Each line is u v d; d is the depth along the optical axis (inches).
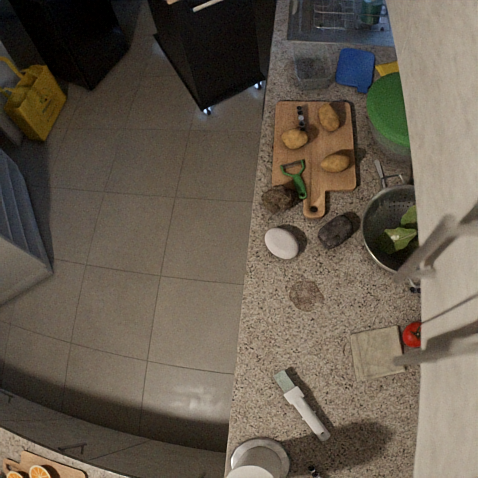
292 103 49.87
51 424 45.91
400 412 31.52
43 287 75.17
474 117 12.26
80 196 86.31
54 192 87.27
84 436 45.28
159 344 68.95
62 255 78.96
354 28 56.37
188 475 37.78
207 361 67.09
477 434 8.59
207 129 93.42
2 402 47.63
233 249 78.24
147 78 103.60
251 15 78.73
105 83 104.14
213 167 88.06
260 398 33.41
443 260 14.60
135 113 97.58
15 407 47.93
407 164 45.25
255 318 37.57
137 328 70.64
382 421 31.25
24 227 76.88
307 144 46.64
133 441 50.66
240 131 92.58
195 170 87.95
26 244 68.67
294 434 31.33
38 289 74.93
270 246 40.00
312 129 47.68
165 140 92.63
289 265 40.18
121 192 86.22
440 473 10.11
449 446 10.19
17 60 114.97
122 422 60.73
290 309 37.84
